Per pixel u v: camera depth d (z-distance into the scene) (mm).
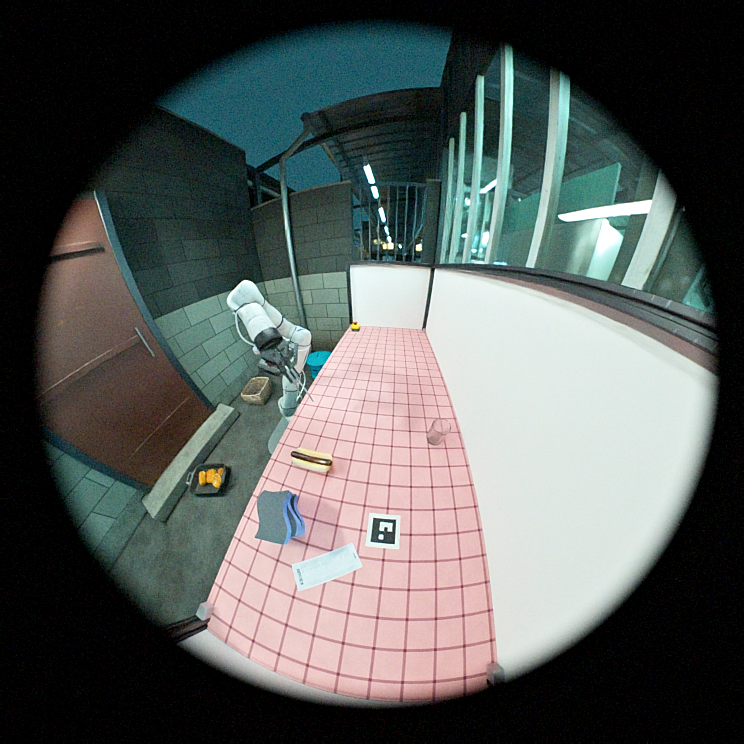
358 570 198
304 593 140
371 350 1026
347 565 206
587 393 118
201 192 560
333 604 129
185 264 712
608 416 82
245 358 1632
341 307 1881
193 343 944
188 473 648
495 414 343
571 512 86
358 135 850
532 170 971
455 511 304
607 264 145
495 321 370
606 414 85
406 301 1210
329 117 561
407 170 1610
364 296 1226
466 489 351
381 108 521
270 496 256
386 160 1353
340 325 2039
